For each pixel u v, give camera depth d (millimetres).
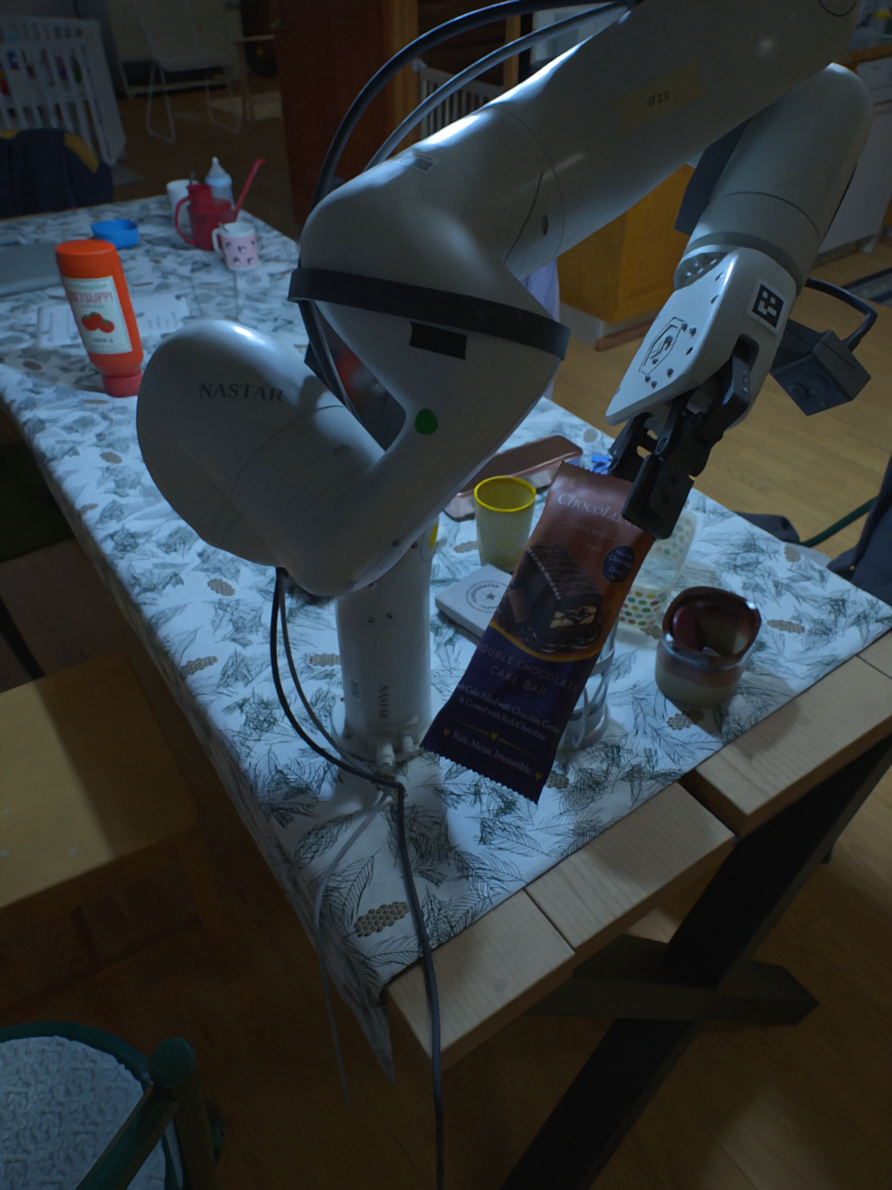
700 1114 1347
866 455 2834
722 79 431
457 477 439
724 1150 1311
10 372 1586
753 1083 1381
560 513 511
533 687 480
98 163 2591
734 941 1093
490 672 490
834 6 449
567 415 1479
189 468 502
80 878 1152
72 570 2357
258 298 1875
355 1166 1291
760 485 2697
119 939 1555
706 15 424
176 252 2085
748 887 1097
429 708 929
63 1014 1457
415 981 737
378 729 891
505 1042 1423
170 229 2211
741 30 427
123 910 1598
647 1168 1292
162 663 1156
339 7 3747
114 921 1581
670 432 483
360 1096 1362
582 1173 1150
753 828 903
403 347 403
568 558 500
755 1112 1350
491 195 420
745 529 1228
